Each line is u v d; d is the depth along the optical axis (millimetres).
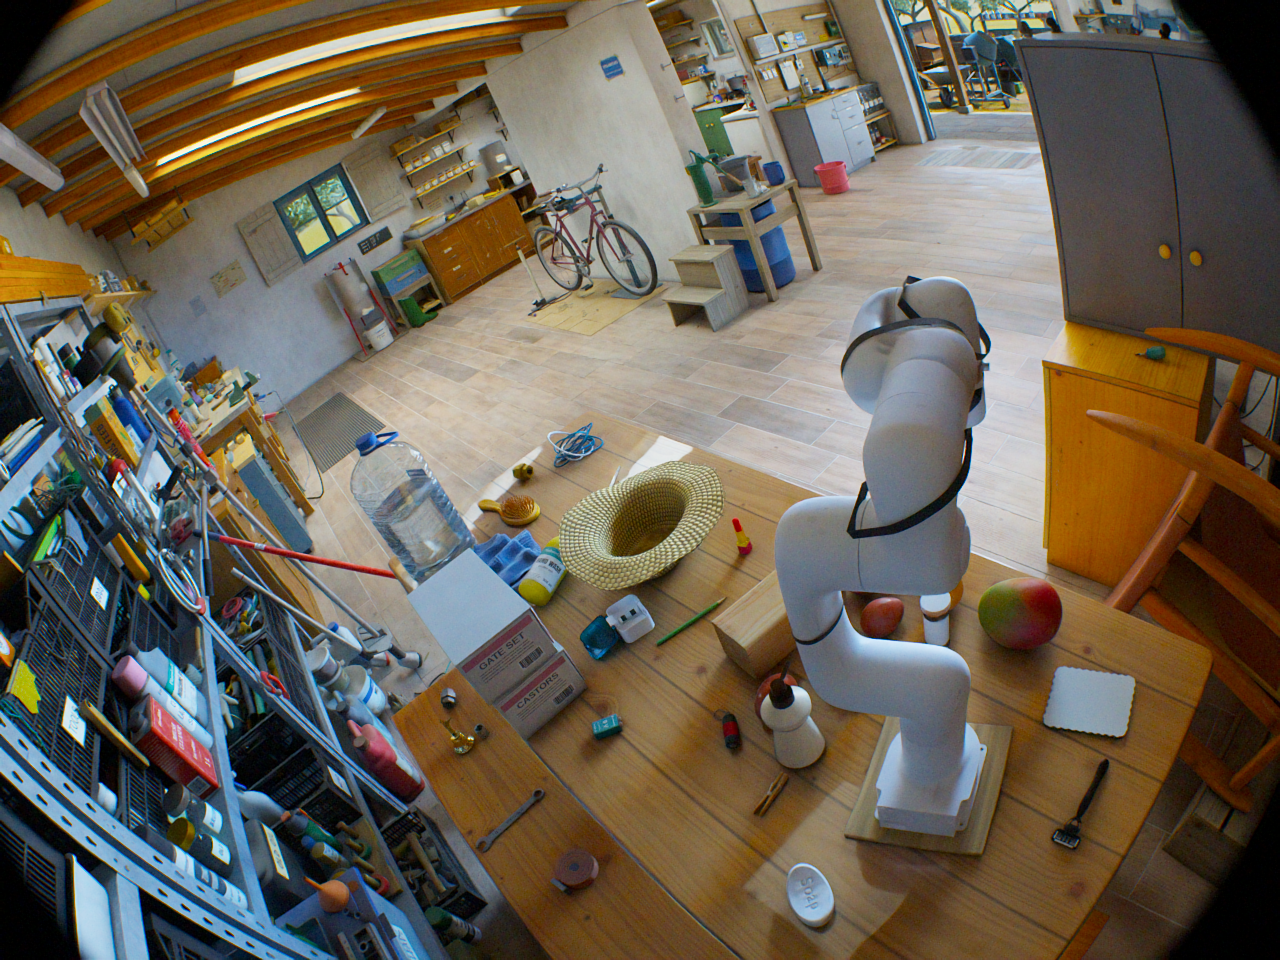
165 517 2404
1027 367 2571
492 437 3993
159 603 1401
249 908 662
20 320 1189
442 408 4727
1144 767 595
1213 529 814
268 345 6766
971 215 4144
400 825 1920
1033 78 1133
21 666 584
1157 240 1117
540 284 6437
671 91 3825
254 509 3088
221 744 1009
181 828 686
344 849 1440
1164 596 920
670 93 3826
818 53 5752
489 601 1082
